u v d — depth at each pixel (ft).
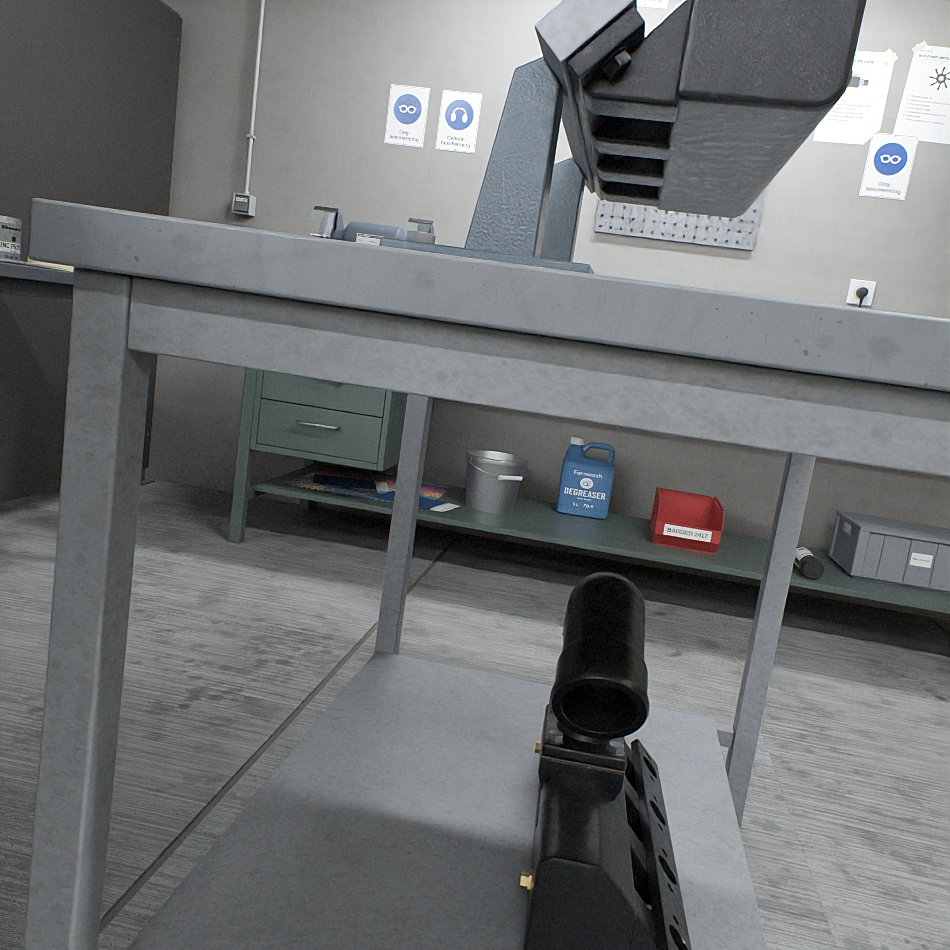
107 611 2.175
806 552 9.621
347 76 11.393
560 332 1.815
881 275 10.672
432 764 4.292
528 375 1.917
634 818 3.874
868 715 7.532
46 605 7.350
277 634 7.411
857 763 6.558
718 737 5.365
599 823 3.205
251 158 11.743
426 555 10.575
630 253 11.109
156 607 7.642
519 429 11.641
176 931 2.965
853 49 1.870
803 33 1.877
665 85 1.998
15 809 4.578
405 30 11.198
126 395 2.096
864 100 10.450
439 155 11.334
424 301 1.853
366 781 4.053
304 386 9.565
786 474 5.086
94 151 10.068
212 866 3.315
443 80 11.202
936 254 10.545
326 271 1.879
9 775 4.869
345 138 11.503
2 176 8.749
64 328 10.040
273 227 11.820
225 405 12.275
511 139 2.160
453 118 11.237
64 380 10.192
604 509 10.878
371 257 1.859
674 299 1.770
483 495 10.363
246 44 11.551
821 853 5.256
